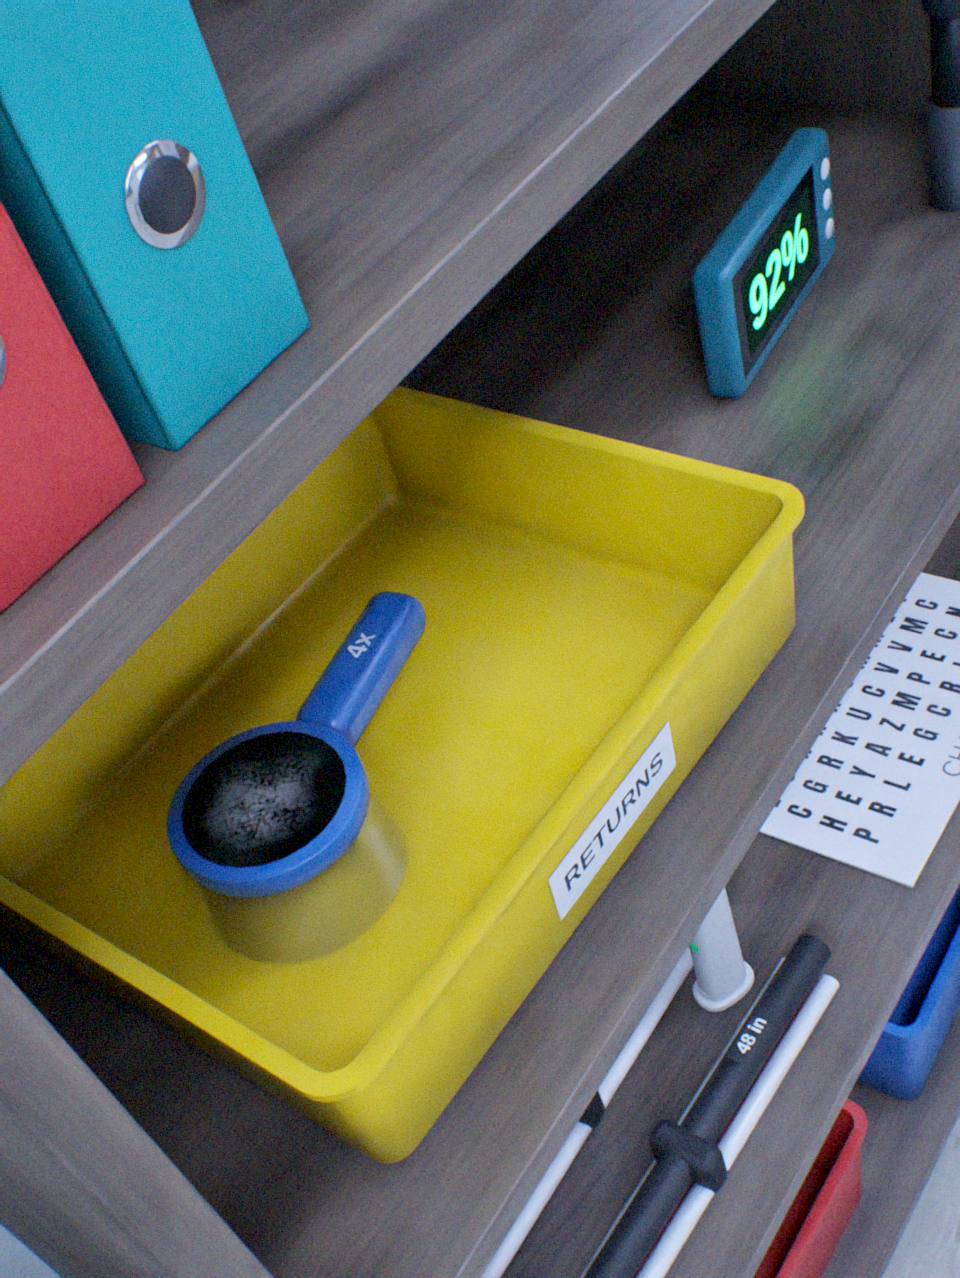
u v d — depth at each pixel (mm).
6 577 297
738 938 973
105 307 299
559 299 949
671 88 419
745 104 1072
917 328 839
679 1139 847
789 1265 1017
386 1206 546
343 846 604
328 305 355
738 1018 933
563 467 727
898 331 841
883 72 1000
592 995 588
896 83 1000
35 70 271
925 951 1299
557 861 570
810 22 1004
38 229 292
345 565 808
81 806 719
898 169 961
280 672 760
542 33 436
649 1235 819
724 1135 870
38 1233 649
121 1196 350
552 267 978
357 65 452
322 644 767
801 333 862
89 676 301
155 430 324
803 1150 864
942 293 856
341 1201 552
